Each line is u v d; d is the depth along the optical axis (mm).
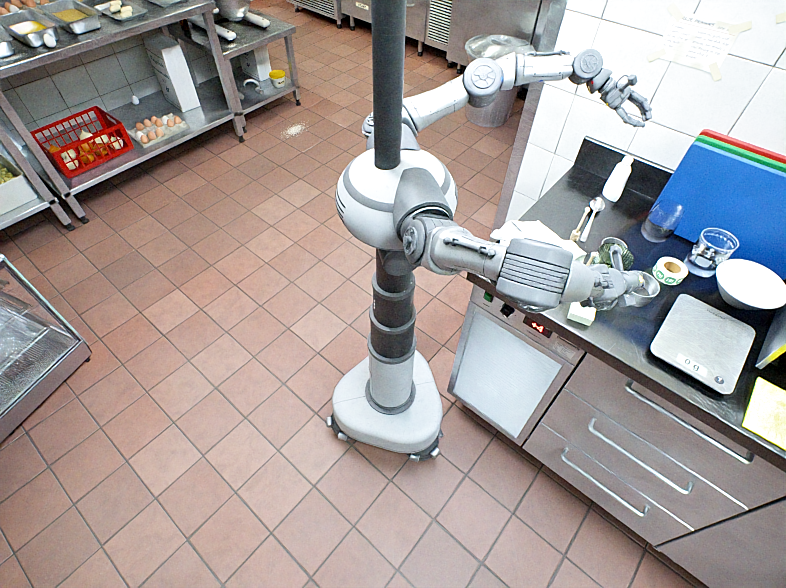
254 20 2953
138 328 2109
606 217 1269
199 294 2244
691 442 1041
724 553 1203
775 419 886
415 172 837
